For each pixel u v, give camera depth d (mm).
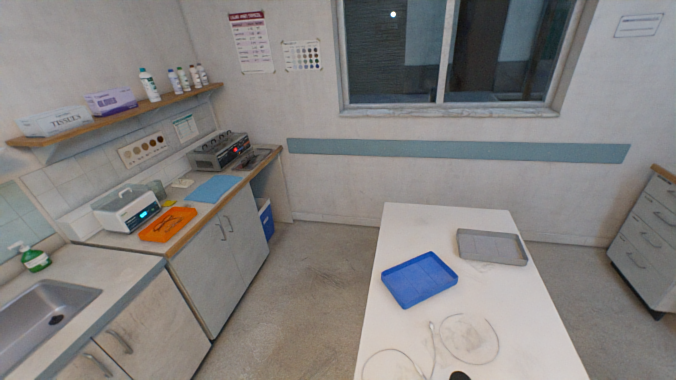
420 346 866
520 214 2354
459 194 2383
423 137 2185
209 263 1659
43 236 1354
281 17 1952
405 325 929
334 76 2088
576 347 1660
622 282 2024
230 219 1835
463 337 881
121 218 1411
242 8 1978
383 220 1426
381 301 1014
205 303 1646
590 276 2088
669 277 1617
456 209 1464
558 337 860
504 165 2160
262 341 1827
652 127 1806
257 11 1965
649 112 1767
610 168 1998
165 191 1860
